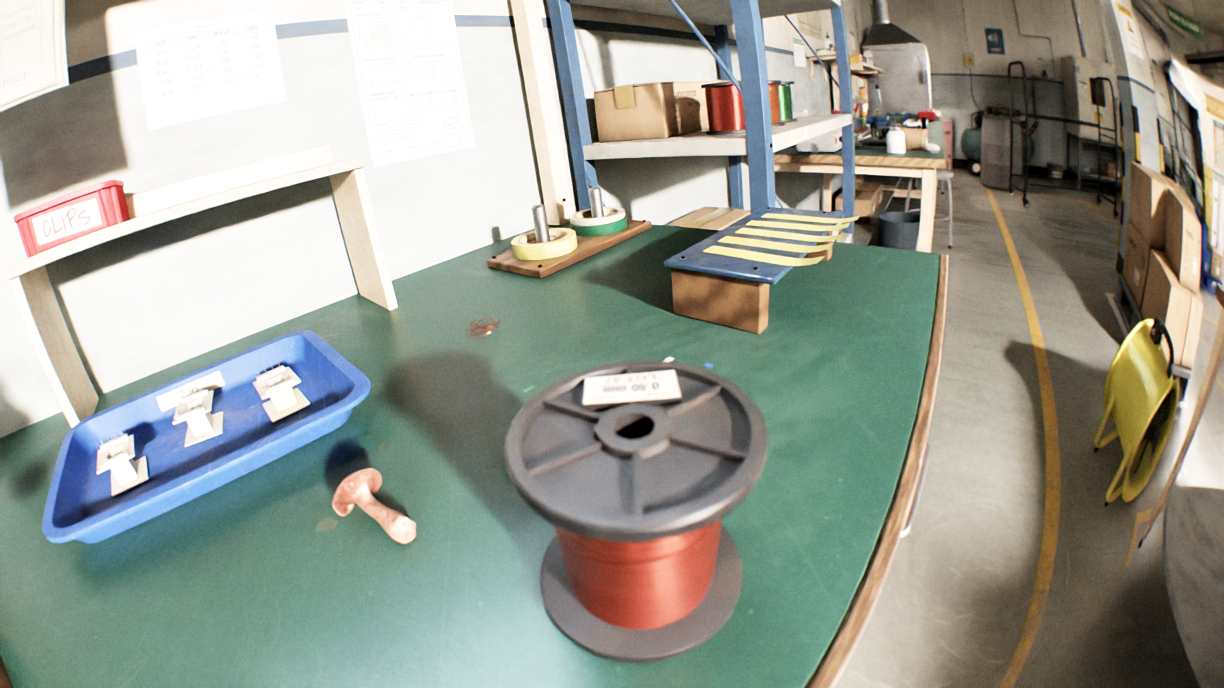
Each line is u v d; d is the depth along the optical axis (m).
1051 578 0.364
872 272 0.463
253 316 0.622
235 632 0.169
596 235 0.759
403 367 0.452
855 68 2.335
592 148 0.943
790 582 0.167
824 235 0.449
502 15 0.844
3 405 0.356
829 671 0.117
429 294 0.657
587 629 0.164
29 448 0.326
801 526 0.195
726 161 1.542
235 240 0.592
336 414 0.332
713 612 0.158
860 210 2.310
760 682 0.125
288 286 0.654
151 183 0.501
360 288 0.693
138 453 0.329
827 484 0.216
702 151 0.755
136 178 0.486
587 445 0.159
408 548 0.231
